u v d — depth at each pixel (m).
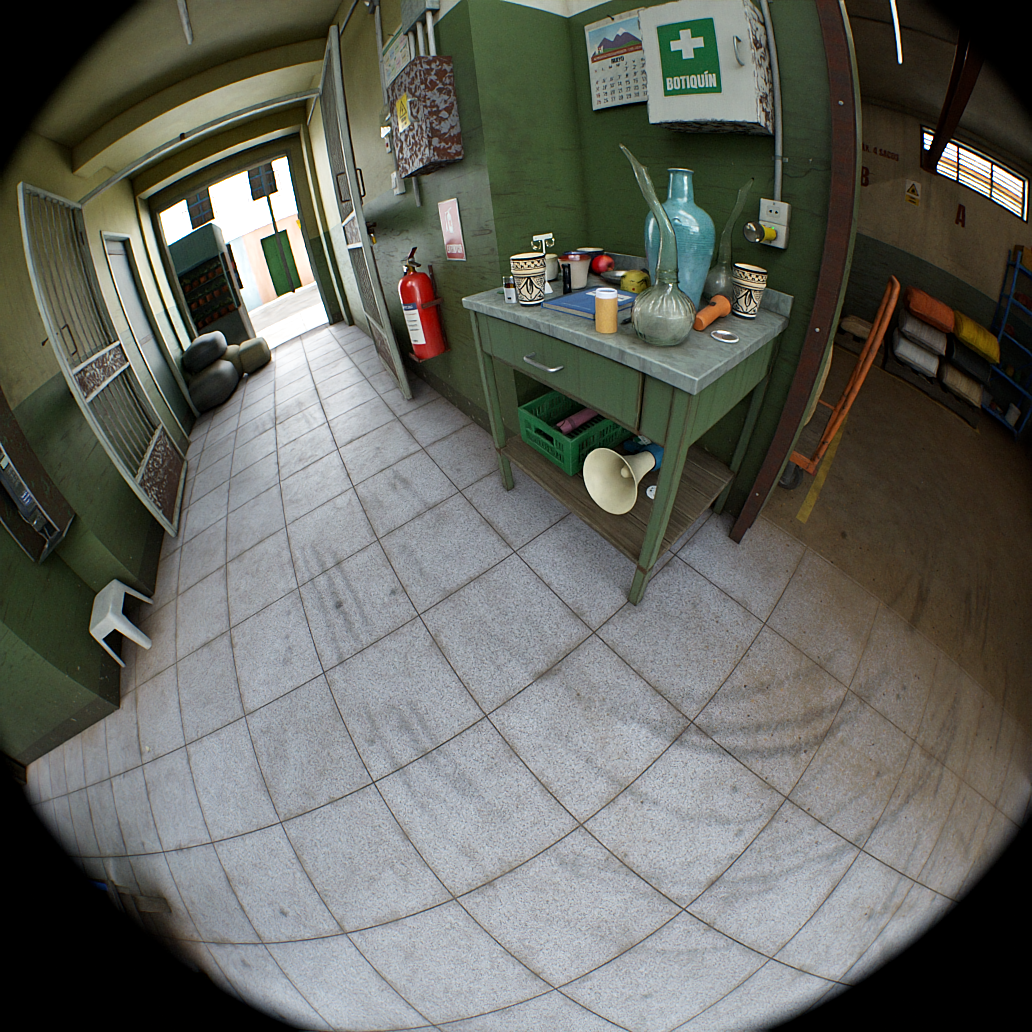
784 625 0.851
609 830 0.517
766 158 0.509
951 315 1.300
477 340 1.005
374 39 0.666
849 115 0.239
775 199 0.552
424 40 0.551
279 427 2.076
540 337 0.751
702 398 0.553
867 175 1.651
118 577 0.826
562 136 0.829
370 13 0.519
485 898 0.377
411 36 0.531
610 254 1.069
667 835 0.478
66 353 0.583
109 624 0.618
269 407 2.366
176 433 1.949
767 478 0.905
